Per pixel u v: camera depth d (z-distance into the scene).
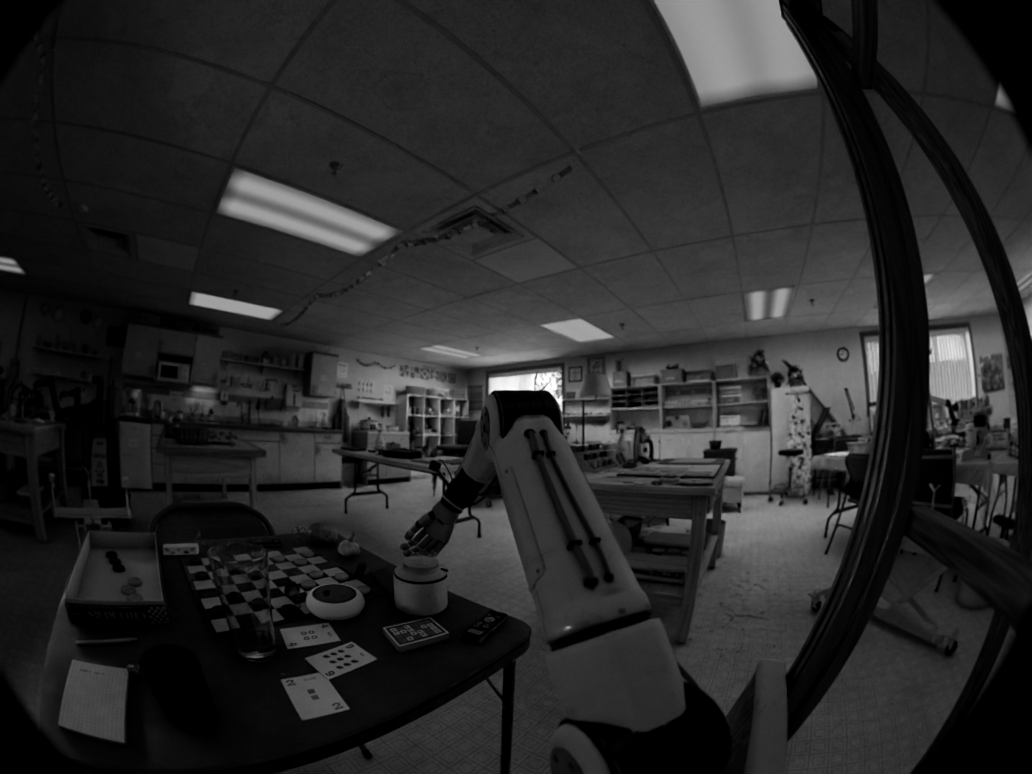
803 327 3.810
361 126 1.241
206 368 3.808
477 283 3.154
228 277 2.664
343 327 4.579
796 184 1.315
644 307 3.653
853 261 1.886
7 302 1.277
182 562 0.515
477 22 0.770
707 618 1.390
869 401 3.257
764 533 2.486
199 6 0.388
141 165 1.017
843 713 0.372
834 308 2.951
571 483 0.358
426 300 3.601
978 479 0.532
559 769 0.157
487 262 2.722
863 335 3.379
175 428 1.554
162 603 0.307
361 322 4.366
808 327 3.783
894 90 0.135
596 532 0.306
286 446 4.441
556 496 0.332
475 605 0.593
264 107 0.998
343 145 1.348
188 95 0.763
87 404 1.531
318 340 5.310
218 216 1.713
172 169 1.158
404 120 1.242
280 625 0.421
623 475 1.750
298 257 2.461
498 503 4.631
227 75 0.759
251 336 4.624
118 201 1.191
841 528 2.044
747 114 0.985
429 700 0.323
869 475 0.210
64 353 2.159
